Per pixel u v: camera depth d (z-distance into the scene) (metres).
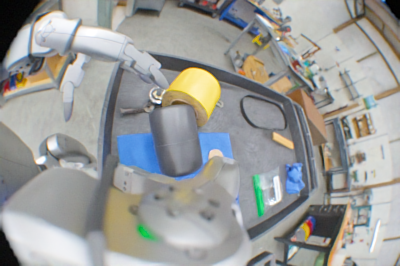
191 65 0.409
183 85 0.274
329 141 3.188
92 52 0.083
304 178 0.646
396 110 0.991
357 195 2.040
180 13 1.656
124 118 0.310
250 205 0.455
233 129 0.492
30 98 0.379
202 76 0.298
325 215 1.574
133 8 1.011
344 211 1.354
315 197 2.495
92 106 0.826
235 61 1.674
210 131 0.439
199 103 0.283
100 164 0.211
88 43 0.072
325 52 2.720
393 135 1.199
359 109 2.166
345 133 2.576
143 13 1.256
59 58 0.507
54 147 0.223
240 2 1.974
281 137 0.631
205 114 0.312
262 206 0.478
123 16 1.067
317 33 2.469
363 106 2.025
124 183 0.102
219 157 0.142
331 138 3.122
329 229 1.431
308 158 0.724
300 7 1.721
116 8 1.004
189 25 1.661
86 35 0.065
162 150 0.251
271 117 0.652
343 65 2.298
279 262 1.330
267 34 1.063
